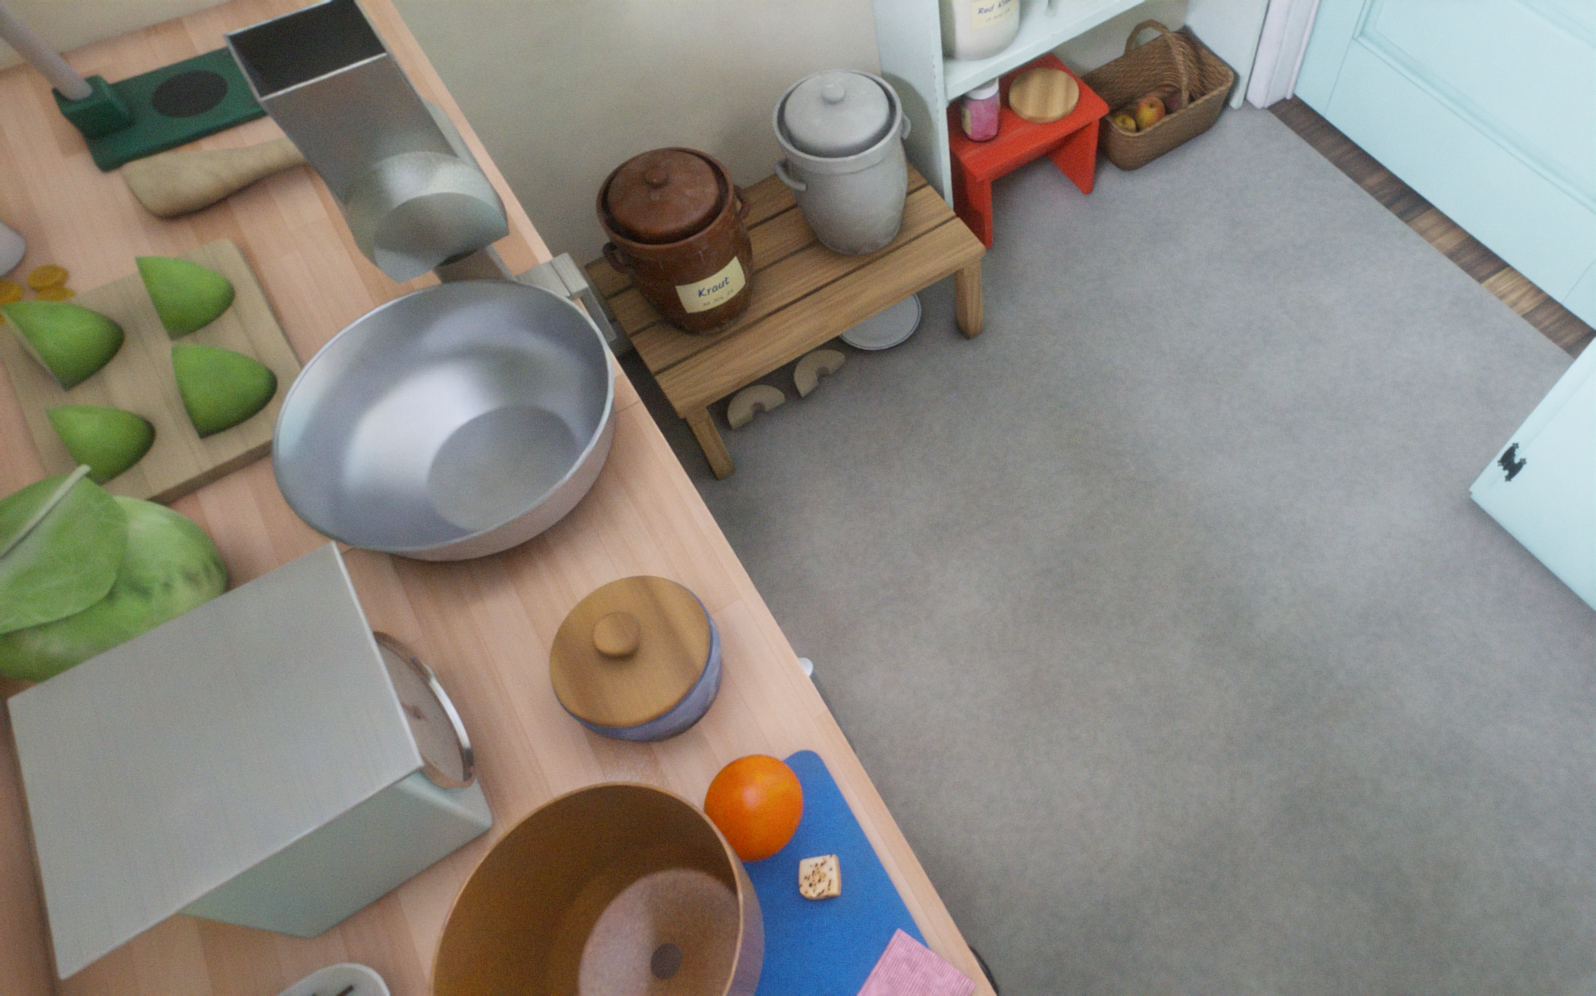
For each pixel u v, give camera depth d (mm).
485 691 906
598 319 1169
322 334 1108
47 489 848
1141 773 1713
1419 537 1902
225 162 1172
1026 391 2097
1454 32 2032
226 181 1178
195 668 723
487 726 891
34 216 1199
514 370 1046
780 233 1987
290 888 740
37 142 1255
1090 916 1611
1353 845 1648
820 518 1972
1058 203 2346
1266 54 2348
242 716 704
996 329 2178
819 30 1894
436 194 876
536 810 688
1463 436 2003
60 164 1238
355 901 801
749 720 883
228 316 1100
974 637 1841
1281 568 1883
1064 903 1621
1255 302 2183
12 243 1160
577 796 697
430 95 1283
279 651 726
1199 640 1821
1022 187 2374
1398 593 1851
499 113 1671
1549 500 1698
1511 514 1790
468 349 1038
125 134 1243
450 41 1553
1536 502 1725
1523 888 1613
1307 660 1797
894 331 2175
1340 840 1652
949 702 1785
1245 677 1786
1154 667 1801
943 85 1860
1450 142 2157
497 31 1578
